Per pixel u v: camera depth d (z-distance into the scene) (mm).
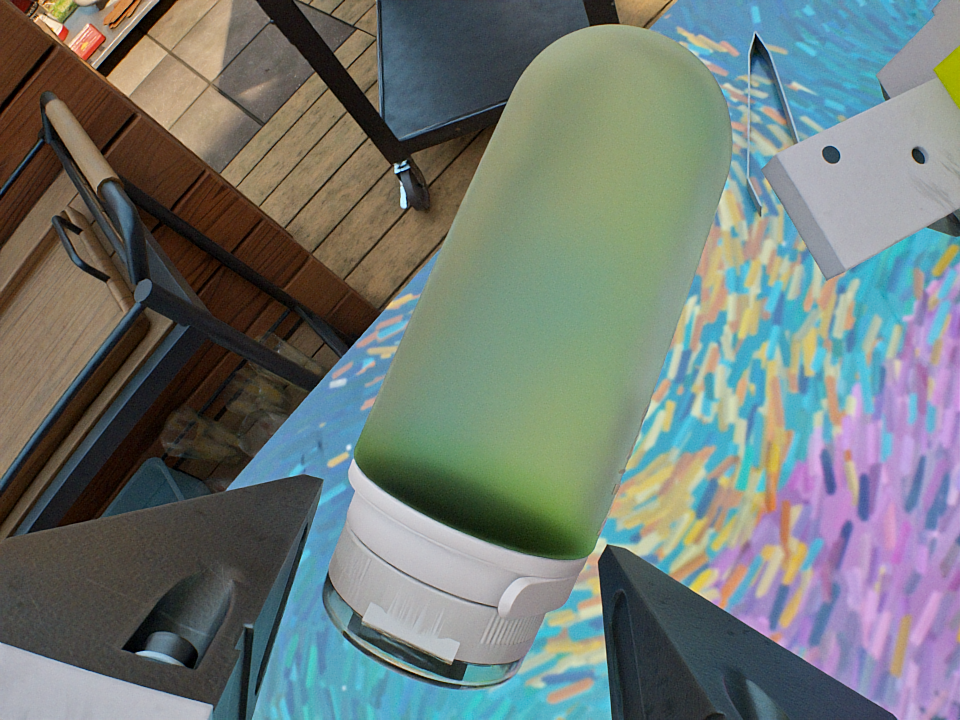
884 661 323
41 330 613
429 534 90
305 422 516
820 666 334
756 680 82
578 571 102
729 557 372
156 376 548
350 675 431
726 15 503
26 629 52
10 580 58
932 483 343
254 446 1135
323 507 483
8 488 531
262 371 1187
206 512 88
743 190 446
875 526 348
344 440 496
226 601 69
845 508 357
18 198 747
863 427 368
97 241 617
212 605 69
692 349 422
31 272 651
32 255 641
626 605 107
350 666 433
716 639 92
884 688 318
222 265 1054
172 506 86
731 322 419
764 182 443
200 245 934
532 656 393
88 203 585
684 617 97
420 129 1348
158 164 861
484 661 96
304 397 1130
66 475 541
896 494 349
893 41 441
